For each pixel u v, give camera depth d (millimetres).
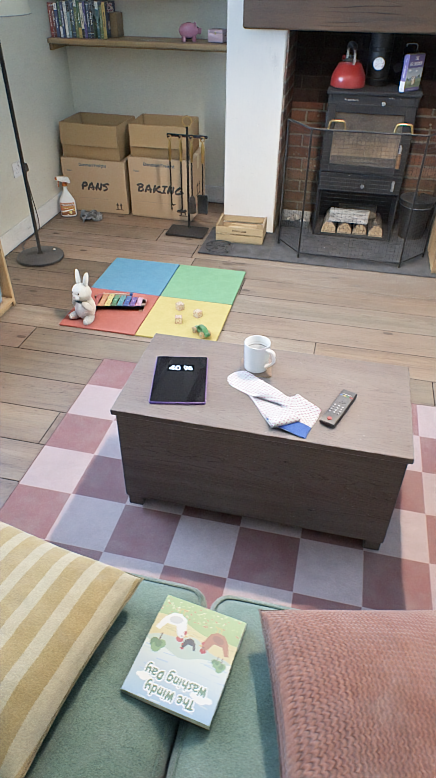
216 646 1064
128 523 1843
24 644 961
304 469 1613
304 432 1553
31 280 3205
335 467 1580
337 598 1634
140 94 3894
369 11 2813
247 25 2969
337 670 916
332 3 2829
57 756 927
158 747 965
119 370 2513
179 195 3824
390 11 2794
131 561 1728
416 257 3453
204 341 1921
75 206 3955
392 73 3427
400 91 3149
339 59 3447
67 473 2017
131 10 3602
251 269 3333
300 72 3537
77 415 2269
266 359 1745
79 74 3909
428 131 3569
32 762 922
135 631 1105
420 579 1686
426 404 2347
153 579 1223
